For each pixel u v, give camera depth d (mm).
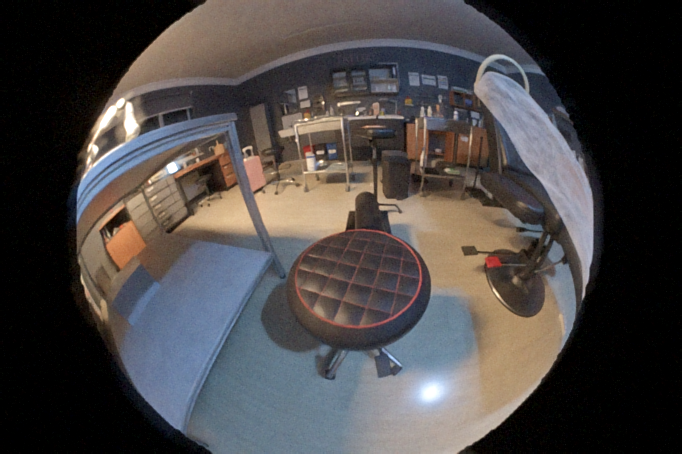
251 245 1278
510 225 1029
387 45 1870
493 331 448
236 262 783
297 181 2503
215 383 394
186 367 289
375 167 1166
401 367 448
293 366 527
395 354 530
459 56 1496
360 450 182
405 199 1634
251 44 1420
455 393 297
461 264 849
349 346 232
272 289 900
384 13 905
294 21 1083
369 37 1729
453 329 547
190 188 2374
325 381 468
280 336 653
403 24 1116
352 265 355
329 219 1470
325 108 3030
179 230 1736
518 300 483
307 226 1418
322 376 488
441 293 728
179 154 605
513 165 493
